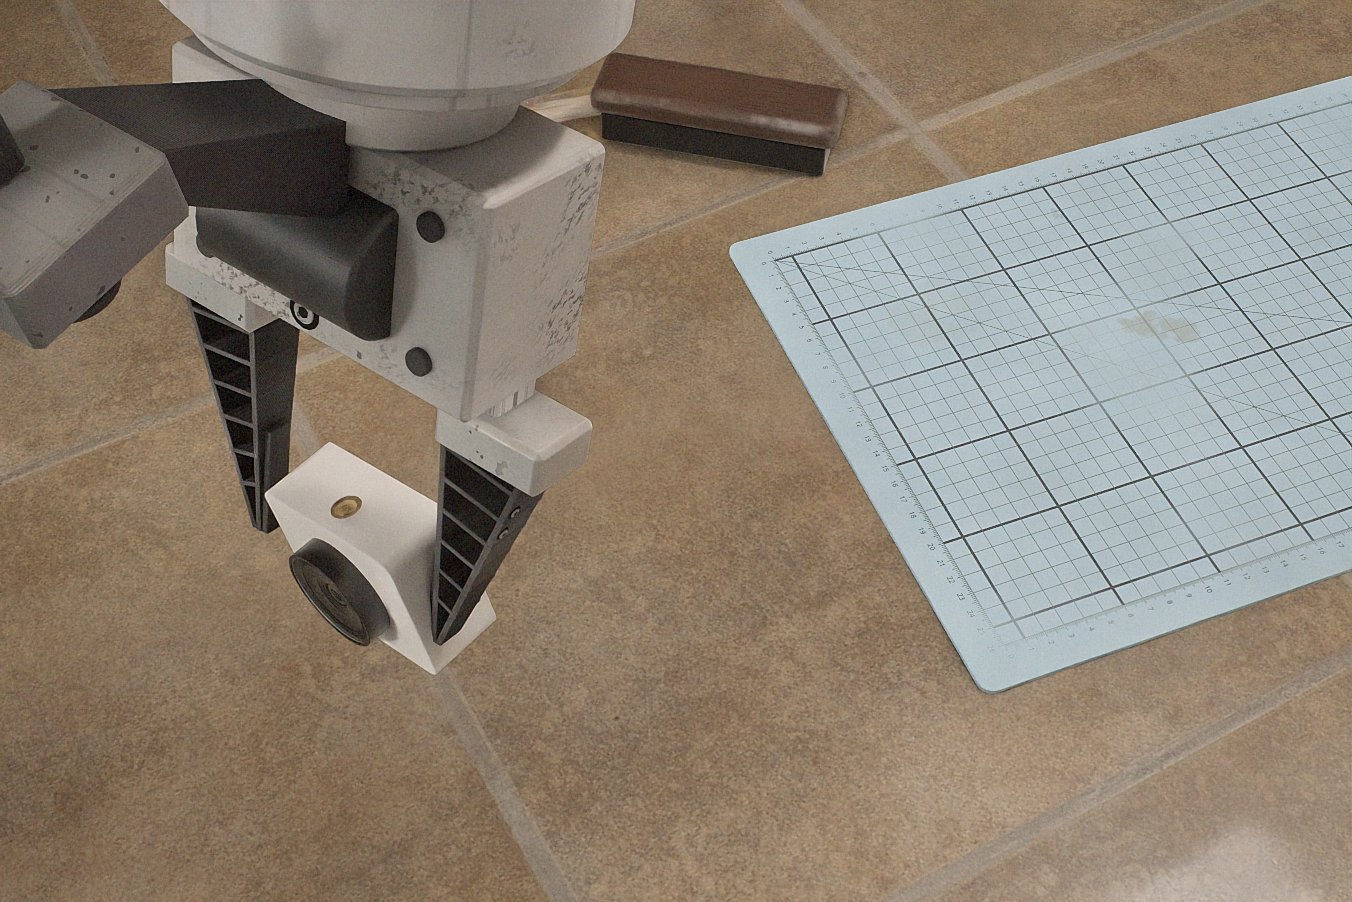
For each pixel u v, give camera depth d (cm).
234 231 35.5
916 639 78.8
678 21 107.6
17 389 88.7
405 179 34.0
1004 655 77.9
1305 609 79.7
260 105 32.9
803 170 98.4
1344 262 93.5
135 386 88.7
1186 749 75.2
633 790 74.1
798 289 92.5
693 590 80.6
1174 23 107.1
